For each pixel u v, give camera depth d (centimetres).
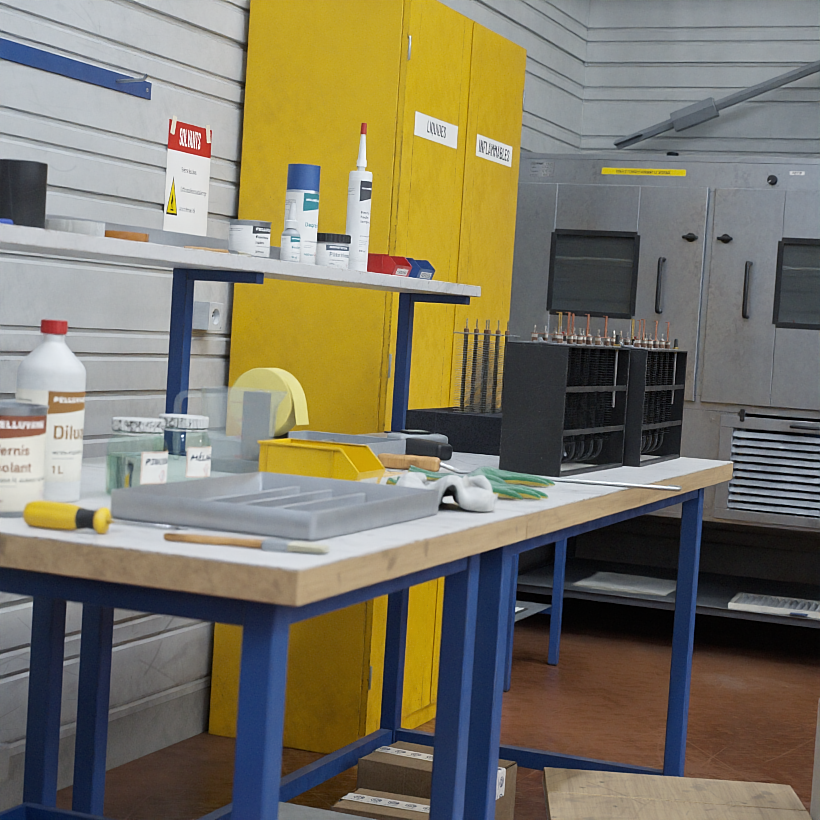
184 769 410.7
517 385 310.4
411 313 401.9
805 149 681.0
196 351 429.2
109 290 389.8
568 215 597.3
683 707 375.2
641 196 587.2
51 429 218.0
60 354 219.4
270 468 249.3
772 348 571.3
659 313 583.4
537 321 602.6
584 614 676.6
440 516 232.2
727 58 692.1
